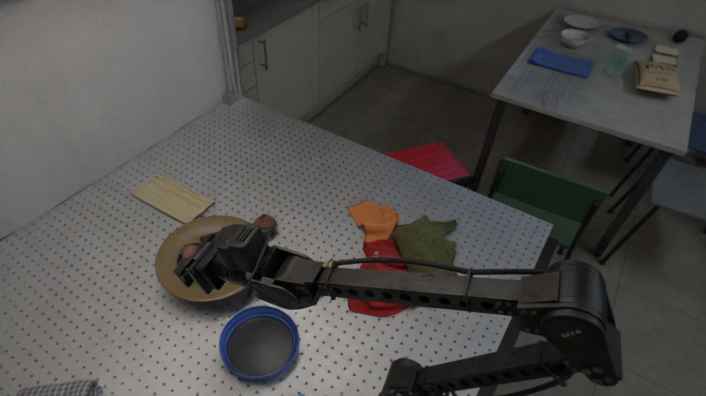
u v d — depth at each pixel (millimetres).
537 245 1274
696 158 2958
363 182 1459
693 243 2434
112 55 1316
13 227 1284
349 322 1093
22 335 1059
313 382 985
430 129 3173
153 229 1303
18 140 1197
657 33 2620
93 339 1053
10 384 976
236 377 992
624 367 1925
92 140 1375
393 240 1228
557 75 2252
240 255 697
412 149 2498
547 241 1289
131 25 1328
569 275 514
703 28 2560
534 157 2958
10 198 1241
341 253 1247
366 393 969
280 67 2583
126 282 1170
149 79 1458
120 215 1342
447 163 2413
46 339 1052
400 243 1199
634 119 1975
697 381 1888
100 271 1194
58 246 1254
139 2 1320
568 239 1851
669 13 2602
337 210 1366
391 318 1102
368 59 3504
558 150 3015
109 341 1050
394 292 620
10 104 1144
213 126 1675
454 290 578
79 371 998
